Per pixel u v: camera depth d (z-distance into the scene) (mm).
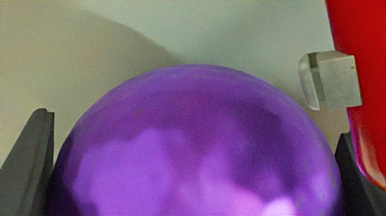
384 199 94
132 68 115
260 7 106
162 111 88
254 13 107
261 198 83
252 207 83
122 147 86
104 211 85
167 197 82
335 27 61
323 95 65
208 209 82
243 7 106
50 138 100
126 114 90
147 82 94
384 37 59
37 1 110
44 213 99
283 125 90
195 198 82
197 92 90
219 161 84
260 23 108
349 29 60
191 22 109
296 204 86
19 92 121
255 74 114
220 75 94
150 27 110
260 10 106
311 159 90
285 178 86
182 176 83
